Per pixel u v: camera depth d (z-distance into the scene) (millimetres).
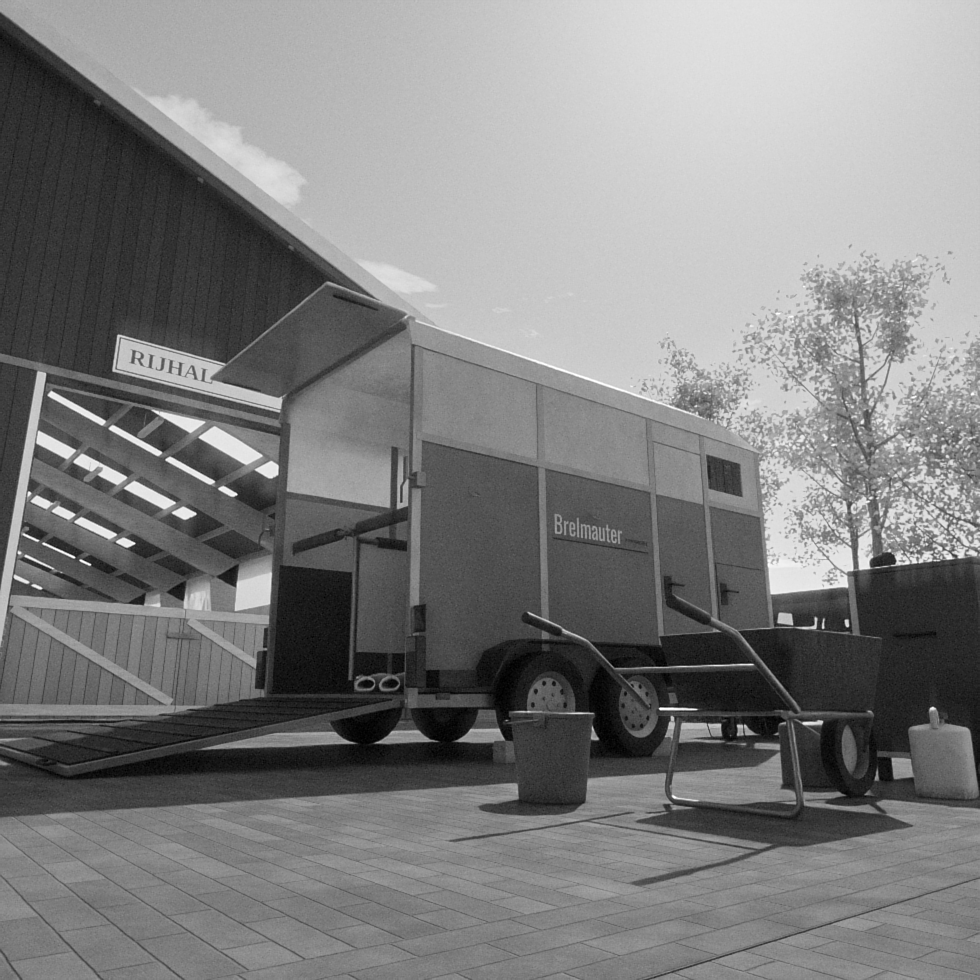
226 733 3509
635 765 4159
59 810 2238
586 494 5208
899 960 1009
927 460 24430
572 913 1208
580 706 4556
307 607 5667
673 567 5625
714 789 3026
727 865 1593
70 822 2028
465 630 4374
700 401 49357
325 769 3674
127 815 2161
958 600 3348
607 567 5198
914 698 3417
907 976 949
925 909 1266
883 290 42781
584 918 1181
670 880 1450
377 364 5645
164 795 2614
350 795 2682
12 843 1729
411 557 4236
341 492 6037
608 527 5280
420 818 2177
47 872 1448
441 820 2145
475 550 4528
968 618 3307
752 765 4266
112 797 2544
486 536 4600
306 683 5551
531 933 1100
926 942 1088
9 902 1235
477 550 4537
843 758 2906
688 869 1549
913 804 2639
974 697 3239
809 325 42483
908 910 1258
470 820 2152
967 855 1728
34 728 7900
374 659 5925
